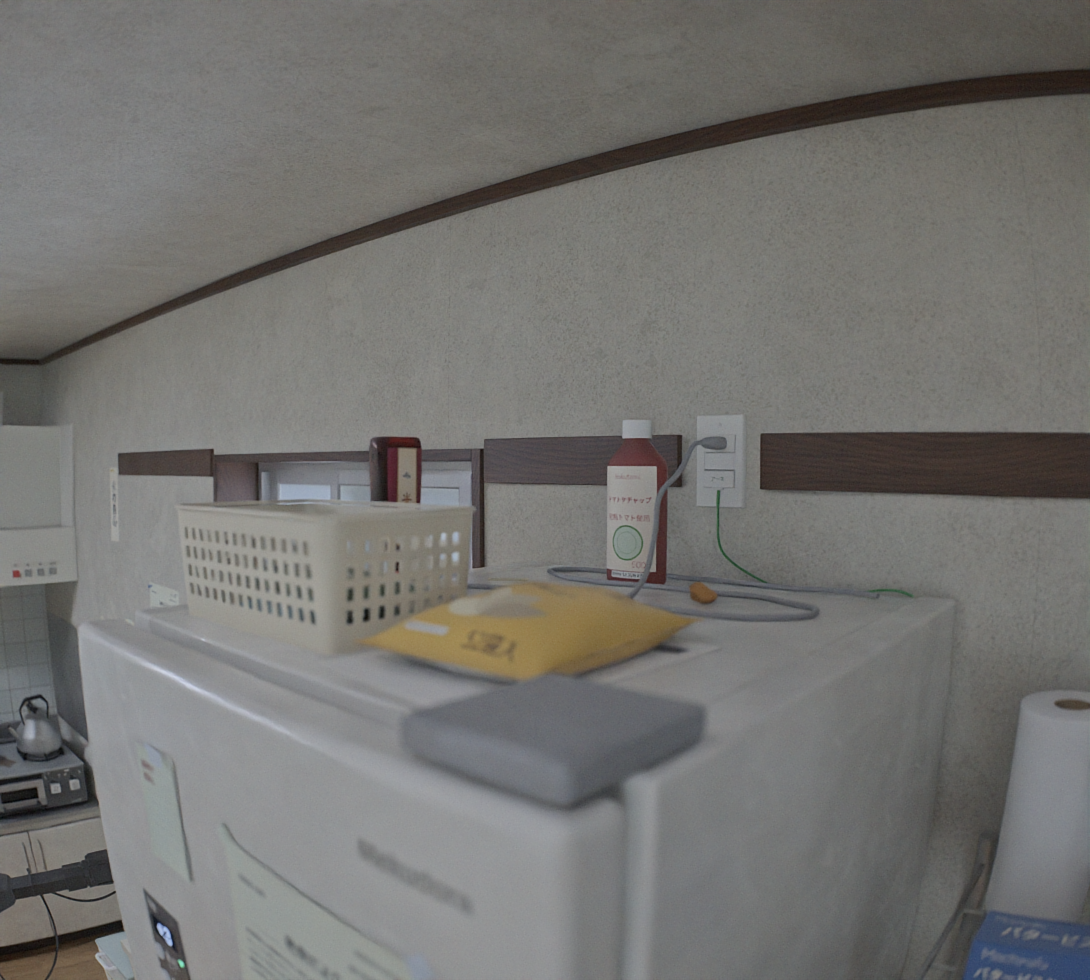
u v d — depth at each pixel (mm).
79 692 2838
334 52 798
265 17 703
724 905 436
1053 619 783
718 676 560
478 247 1326
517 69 862
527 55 827
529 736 370
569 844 329
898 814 719
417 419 1436
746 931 464
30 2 569
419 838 382
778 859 492
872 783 638
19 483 2691
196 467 1993
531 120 1014
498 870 347
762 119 964
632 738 371
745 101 930
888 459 896
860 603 838
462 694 512
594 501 1190
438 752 384
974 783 839
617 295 1149
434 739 386
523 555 1283
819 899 564
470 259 1339
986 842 787
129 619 2395
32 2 570
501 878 346
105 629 687
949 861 853
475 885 357
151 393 2213
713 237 1045
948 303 849
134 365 2305
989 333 820
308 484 1909
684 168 1067
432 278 1401
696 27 751
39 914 2497
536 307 1249
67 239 1405
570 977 332
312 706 492
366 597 665
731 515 1046
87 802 2773
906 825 751
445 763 382
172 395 2113
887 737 660
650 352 1118
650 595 915
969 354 837
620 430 1156
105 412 2486
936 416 867
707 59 823
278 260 1699
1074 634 766
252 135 1015
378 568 647
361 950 420
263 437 1785
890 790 686
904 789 726
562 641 533
